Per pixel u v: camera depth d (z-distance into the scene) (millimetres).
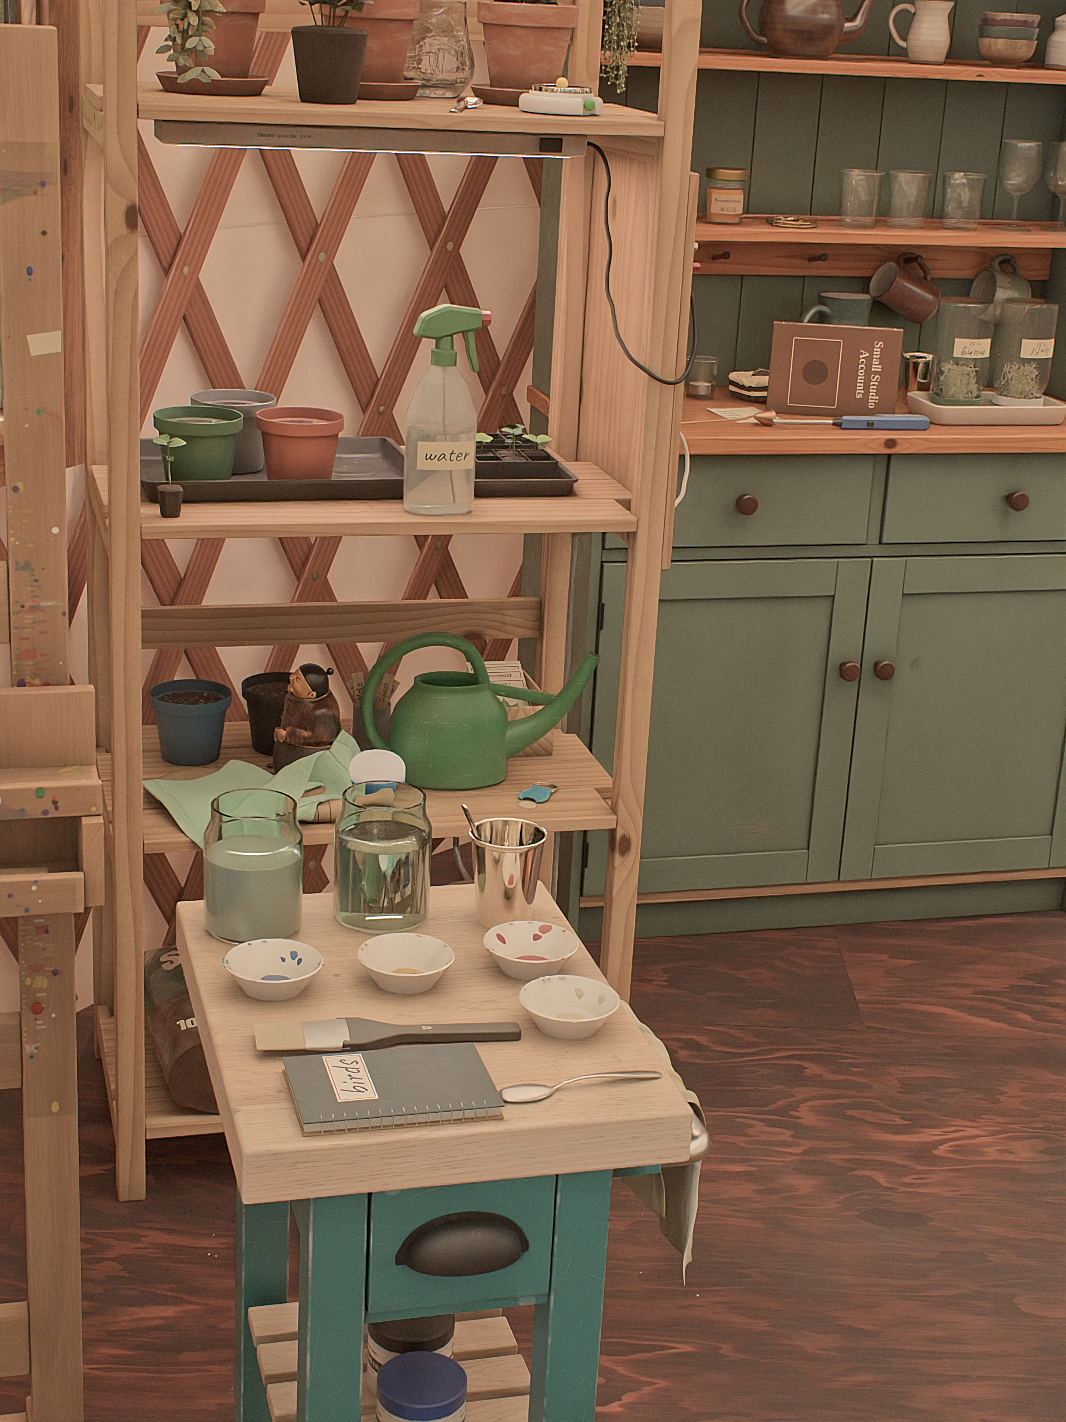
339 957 1838
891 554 3609
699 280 3781
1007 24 3587
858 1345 2664
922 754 3751
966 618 3686
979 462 3587
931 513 3594
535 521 2720
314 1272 1607
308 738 2855
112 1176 2942
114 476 2562
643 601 2794
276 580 3573
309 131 2661
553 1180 1634
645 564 2777
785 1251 2853
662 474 2743
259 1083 1625
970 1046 3437
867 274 3839
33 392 1827
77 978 3389
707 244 3744
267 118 2474
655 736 3605
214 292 3302
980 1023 3517
